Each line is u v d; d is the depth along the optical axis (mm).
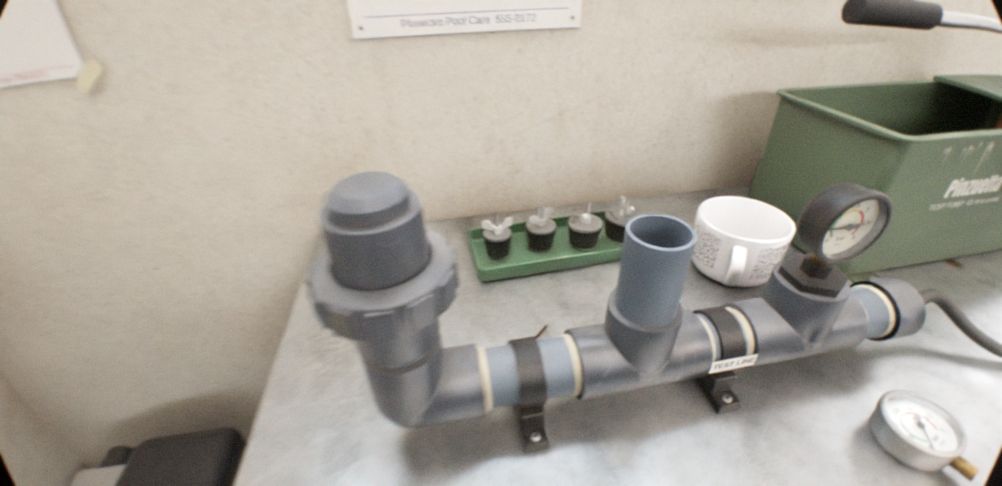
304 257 691
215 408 840
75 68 488
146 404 802
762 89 677
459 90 593
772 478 329
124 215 600
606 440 361
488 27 549
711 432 364
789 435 359
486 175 672
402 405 313
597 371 341
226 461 647
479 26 546
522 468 343
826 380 404
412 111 597
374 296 244
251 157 590
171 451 650
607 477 335
